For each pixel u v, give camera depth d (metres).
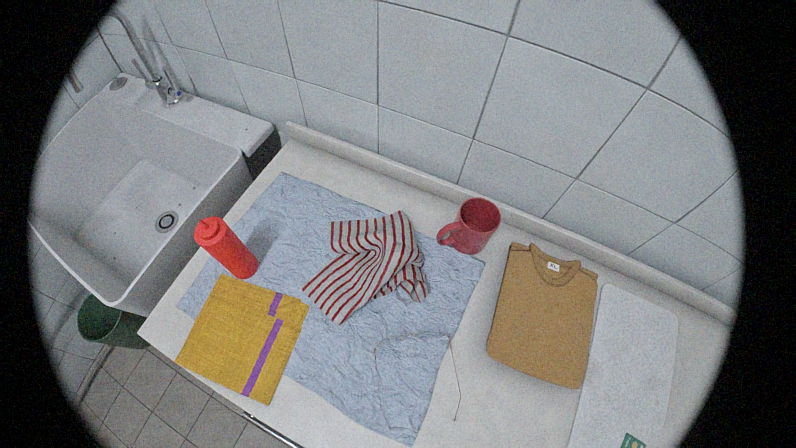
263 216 0.689
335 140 0.732
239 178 0.791
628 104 0.398
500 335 0.543
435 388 0.537
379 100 0.610
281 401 0.522
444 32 0.442
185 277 0.621
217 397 1.259
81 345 1.199
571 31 0.361
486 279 0.632
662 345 0.566
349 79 0.599
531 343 0.544
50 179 0.838
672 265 0.590
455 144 0.616
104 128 0.965
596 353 0.562
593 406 0.518
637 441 0.483
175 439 1.170
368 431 0.504
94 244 0.976
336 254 0.651
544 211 0.653
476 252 0.648
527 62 0.423
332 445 0.492
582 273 0.608
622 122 0.425
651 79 0.355
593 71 0.388
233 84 0.771
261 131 0.798
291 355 0.556
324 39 0.544
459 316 0.595
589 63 0.384
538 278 0.604
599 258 0.637
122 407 1.209
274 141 0.916
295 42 0.576
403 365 0.553
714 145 0.365
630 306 0.605
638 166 0.464
